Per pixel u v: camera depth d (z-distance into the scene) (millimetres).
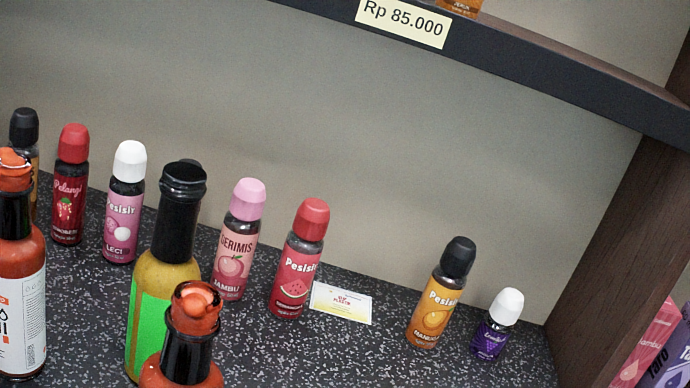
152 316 377
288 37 542
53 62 566
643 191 526
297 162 597
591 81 397
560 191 589
